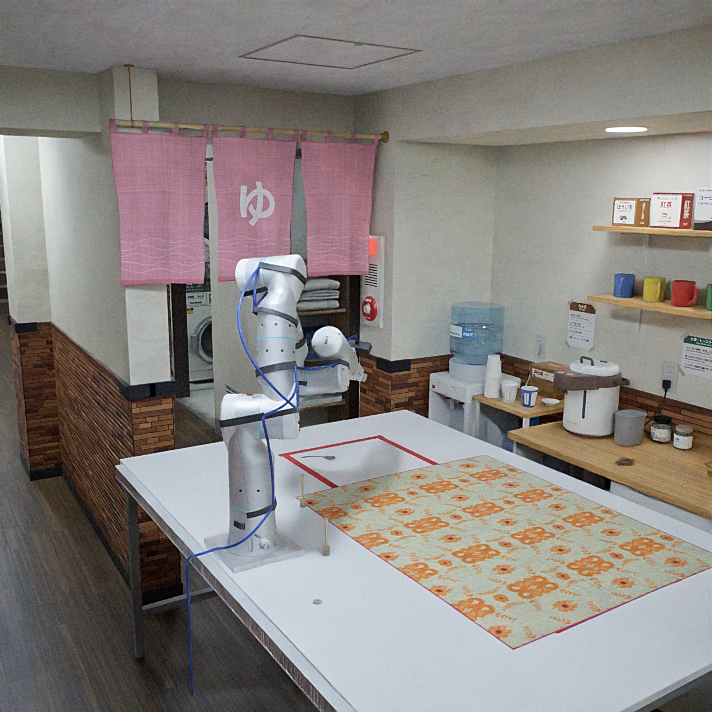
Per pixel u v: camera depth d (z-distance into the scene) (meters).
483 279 3.845
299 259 2.070
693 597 1.871
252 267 2.073
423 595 1.867
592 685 1.530
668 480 2.560
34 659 2.956
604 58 2.402
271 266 2.052
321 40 2.362
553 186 3.443
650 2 1.864
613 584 1.928
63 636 3.110
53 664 2.926
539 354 3.615
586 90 2.475
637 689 1.519
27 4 1.948
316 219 3.394
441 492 2.512
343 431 3.149
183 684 2.815
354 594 1.869
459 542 2.152
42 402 4.720
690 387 2.939
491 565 2.020
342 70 2.941
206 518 2.295
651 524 2.285
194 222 3.105
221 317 5.386
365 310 3.700
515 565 2.021
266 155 3.209
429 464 2.774
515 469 2.729
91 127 3.106
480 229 3.775
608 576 1.968
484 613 1.788
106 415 3.562
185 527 2.232
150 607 2.929
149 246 3.018
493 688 1.518
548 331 3.561
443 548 2.114
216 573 1.971
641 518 2.327
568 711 1.453
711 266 2.812
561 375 2.931
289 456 2.843
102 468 3.762
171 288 6.506
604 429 2.974
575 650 1.648
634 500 2.575
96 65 2.883
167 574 3.372
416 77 3.098
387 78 3.133
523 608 1.811
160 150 2.980
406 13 2.003
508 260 3.746
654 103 2.263
